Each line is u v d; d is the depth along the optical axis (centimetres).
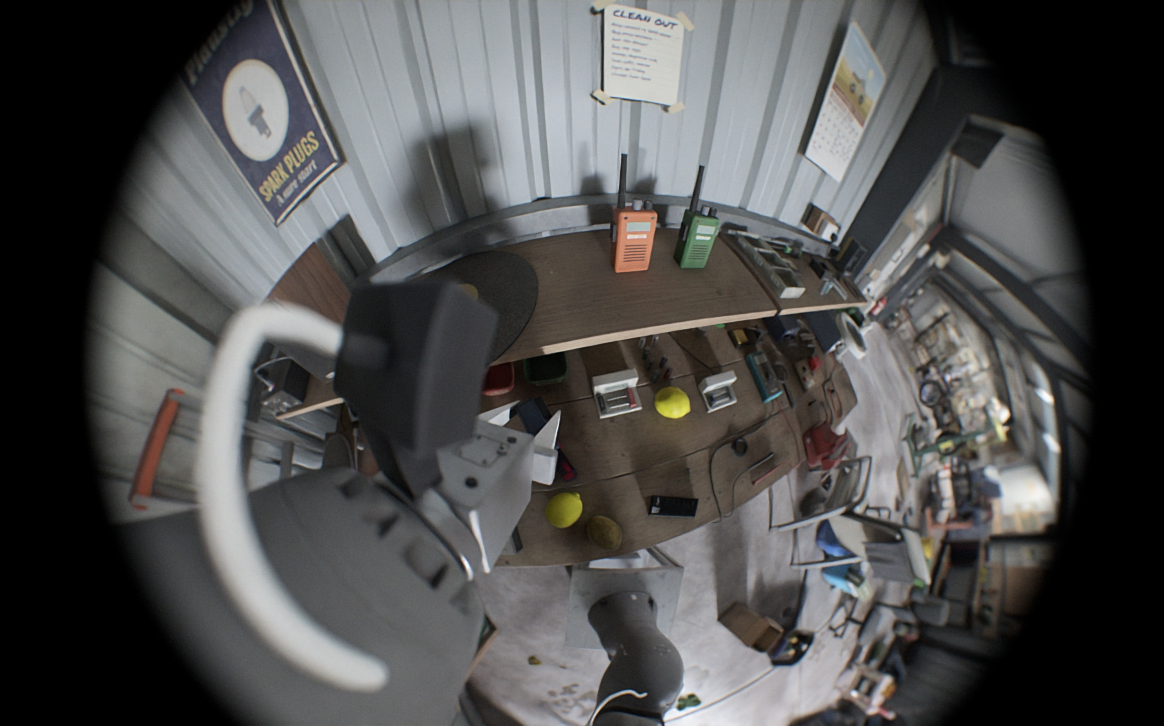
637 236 31.0
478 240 40.5
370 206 24.8
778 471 49.8
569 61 12.8
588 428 59.8
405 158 20.4
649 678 10.6
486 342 7.4
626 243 31.9
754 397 62.3
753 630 38.2
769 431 56.5
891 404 125.6
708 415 60.5
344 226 23.6
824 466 43.3
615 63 13.0
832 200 36.1
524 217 39.2
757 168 34.3
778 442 54.4
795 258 47.6
